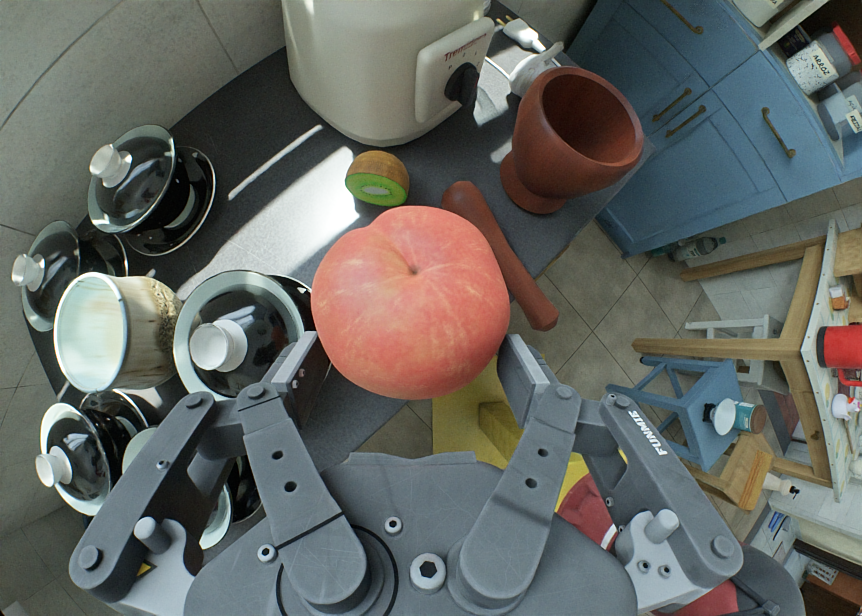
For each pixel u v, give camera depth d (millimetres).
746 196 616
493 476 60
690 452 816
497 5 310
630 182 933
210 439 69
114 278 143
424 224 99
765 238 881
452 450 1068
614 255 1264
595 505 384
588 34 647
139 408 209
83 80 127
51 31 74
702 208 766
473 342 95
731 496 754
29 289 128
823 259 556
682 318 1294
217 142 244
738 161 577
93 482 131
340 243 99
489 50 297
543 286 1196
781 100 384
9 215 129
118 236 220
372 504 52
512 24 288
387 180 213
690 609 151
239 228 240
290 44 190
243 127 249
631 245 1137
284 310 176
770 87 387
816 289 563
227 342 140
